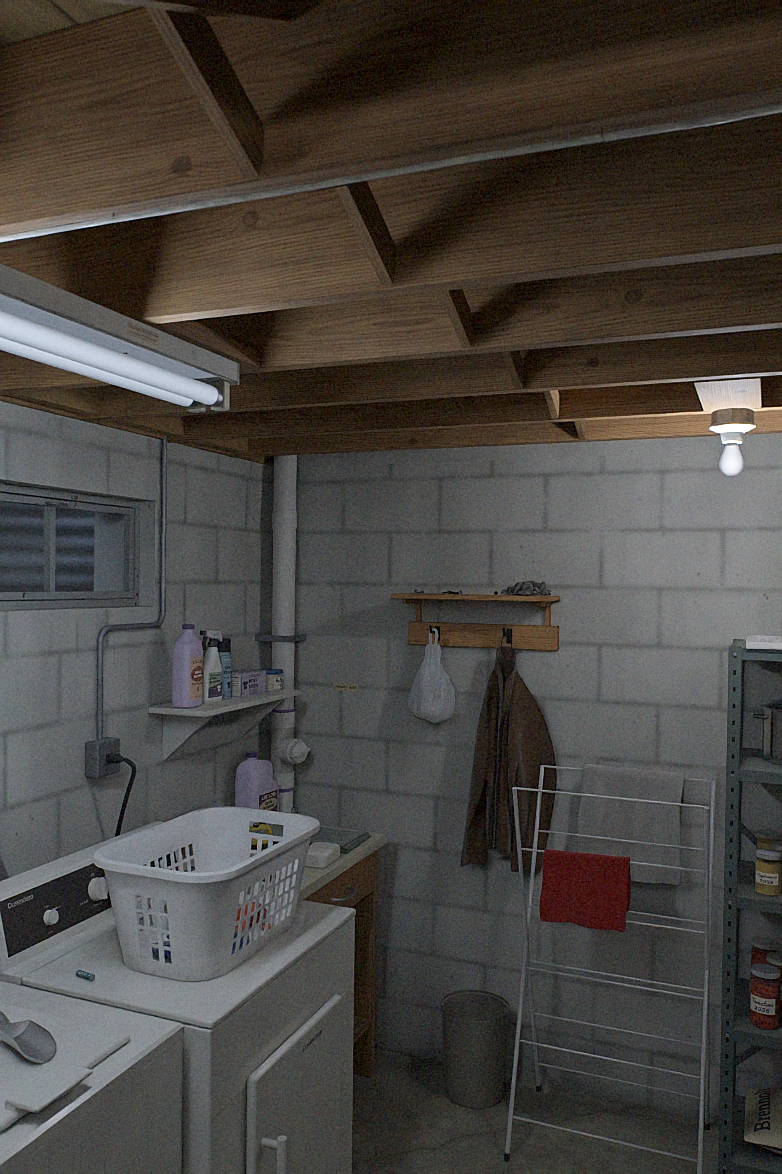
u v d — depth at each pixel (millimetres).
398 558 3561
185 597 3197
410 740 3550
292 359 1953
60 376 2193
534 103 929
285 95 1038
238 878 2132
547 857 2956
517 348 1788
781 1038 2683
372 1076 3410
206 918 2083
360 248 1447
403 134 984
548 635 3320
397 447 3172
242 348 1915
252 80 1054
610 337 1699
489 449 3417
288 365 1958
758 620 3067
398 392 2297
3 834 2449
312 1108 2310
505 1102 3250
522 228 1347
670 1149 2992
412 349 1848
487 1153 2959
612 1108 3222
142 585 3053
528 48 931
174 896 2080
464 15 956
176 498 3138
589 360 2115
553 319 1738
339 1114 2461
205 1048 1931
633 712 3226
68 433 2648
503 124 941
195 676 3001
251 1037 2080
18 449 2473
